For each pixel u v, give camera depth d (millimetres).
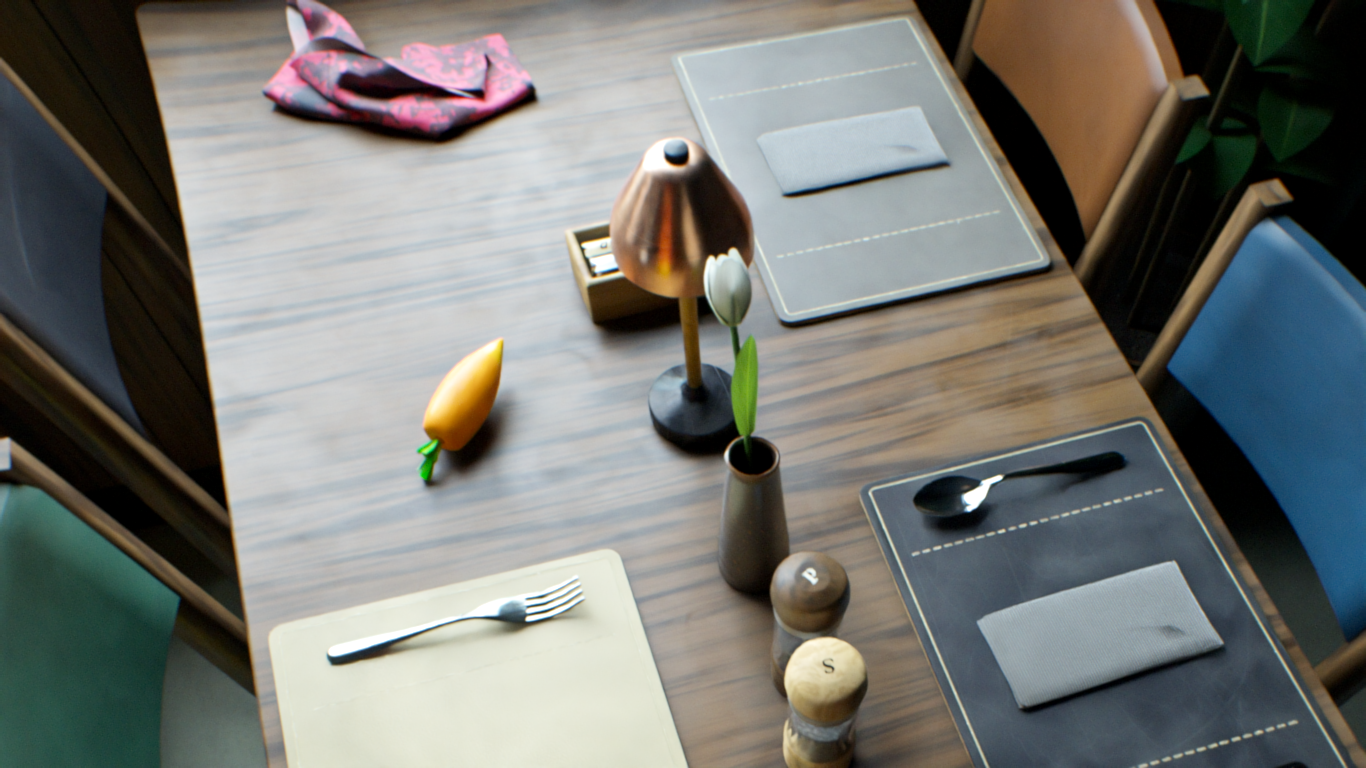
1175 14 1518
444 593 812
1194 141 1281
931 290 967
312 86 1034
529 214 995
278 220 978
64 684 723
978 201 1018
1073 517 865
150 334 1439
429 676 781
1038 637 808
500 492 860
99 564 780
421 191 1002
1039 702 787
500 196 1004
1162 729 785
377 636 788
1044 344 951
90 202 1026
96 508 794
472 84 1042
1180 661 811
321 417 885
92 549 775
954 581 835
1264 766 776
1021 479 880
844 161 1026
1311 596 1757
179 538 1721
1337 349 860
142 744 787
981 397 923
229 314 928
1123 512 869
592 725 769
